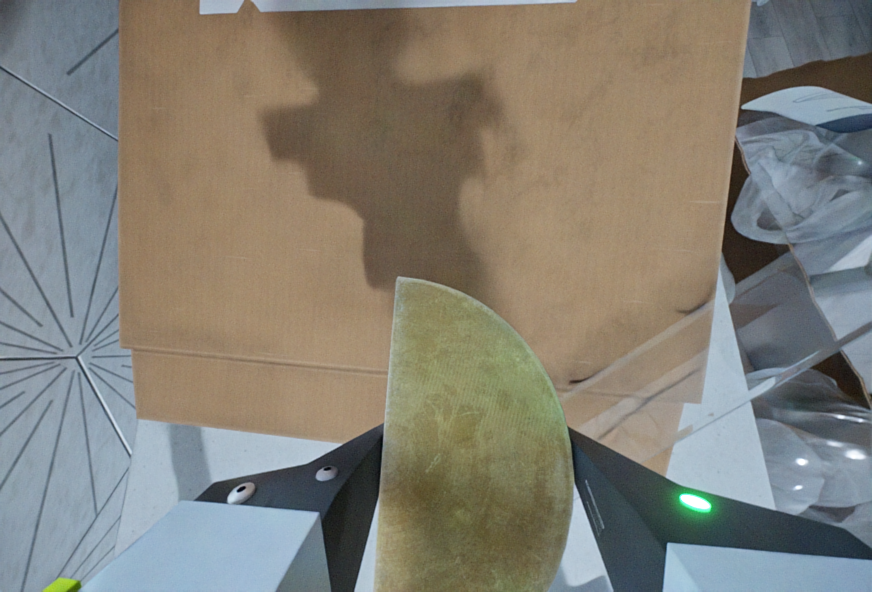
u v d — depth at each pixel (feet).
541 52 0.726
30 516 0.760
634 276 0.730
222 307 0.851
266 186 0.817
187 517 0.202
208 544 0.181
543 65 0.726
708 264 0.711
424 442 0.317
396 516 0.307
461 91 0.752
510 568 0.287
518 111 0.739
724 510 0.193
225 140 0.822
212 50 0.811
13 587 0.727
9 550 0.722
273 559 0.170
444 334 0.341
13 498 0.731
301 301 0.827
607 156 0.721
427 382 0.331
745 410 0.882
